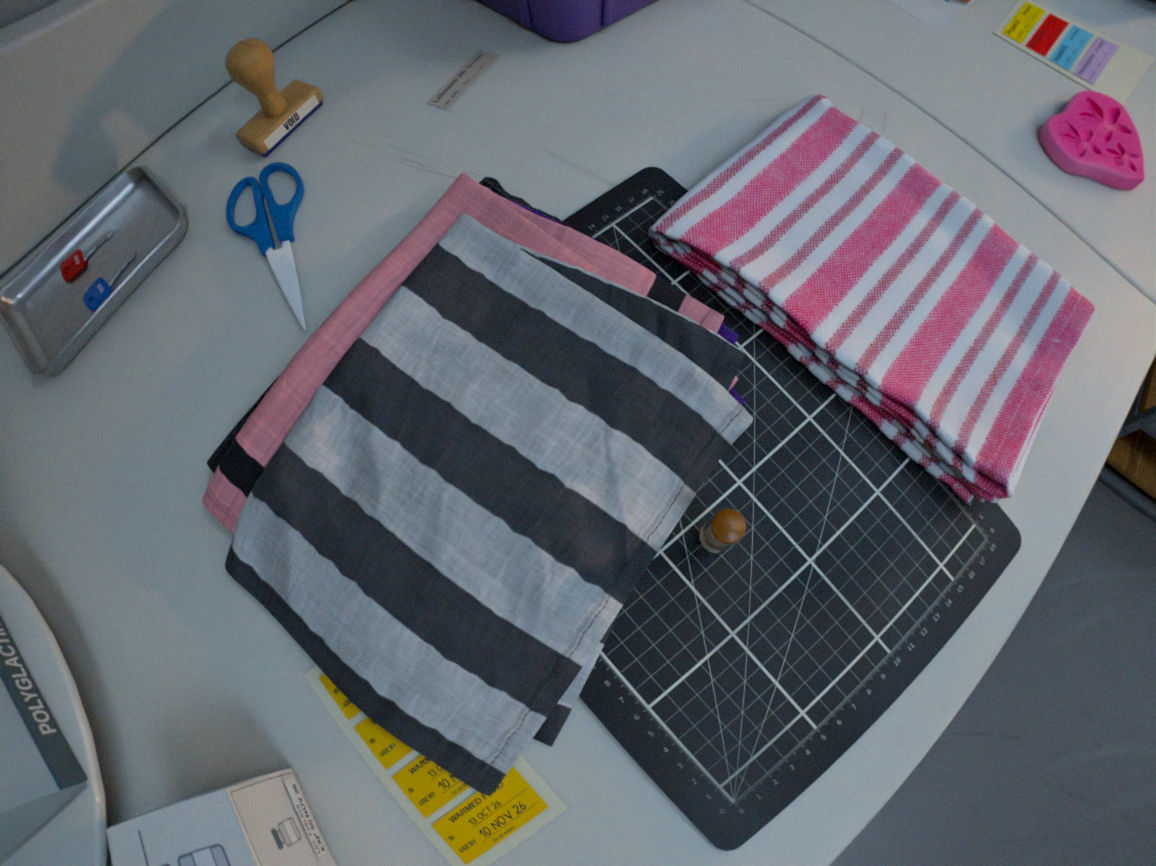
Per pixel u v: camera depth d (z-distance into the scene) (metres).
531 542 0.255
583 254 0.300
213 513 0.275
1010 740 1.023
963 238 0.313
